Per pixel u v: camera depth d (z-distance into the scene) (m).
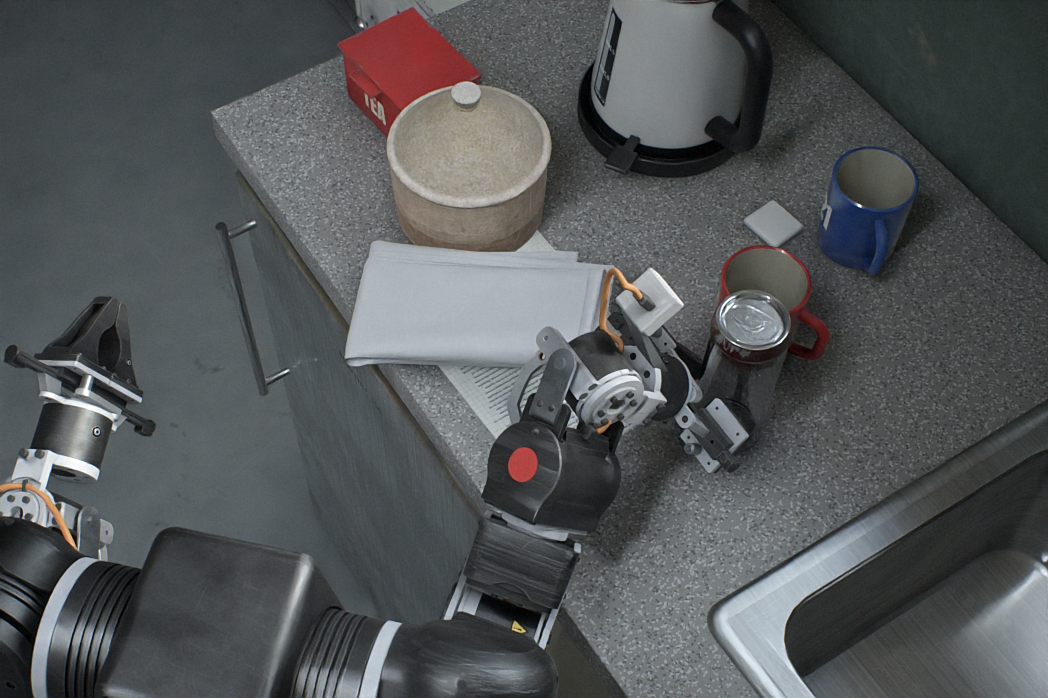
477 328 1.305
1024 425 1.312
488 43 1.572
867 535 1.251
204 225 2.582
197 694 0.823
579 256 1.415
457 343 1.299
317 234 1.425
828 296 1.393
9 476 1.157
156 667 0.832
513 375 1.338
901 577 1.329
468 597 1.096
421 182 1.333
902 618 1.394
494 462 1.086
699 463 1.290
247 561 0.869
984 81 1.376
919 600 1.404
